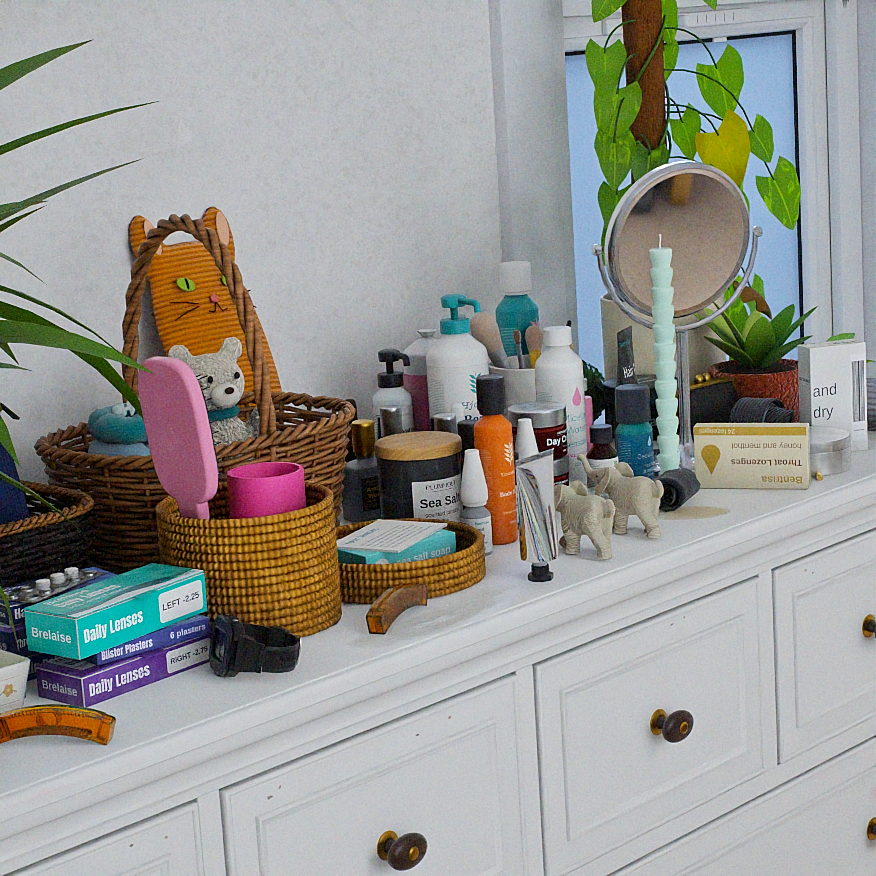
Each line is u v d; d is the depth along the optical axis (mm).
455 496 2073
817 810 2264
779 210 2753
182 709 1626
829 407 2331
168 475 1782
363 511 2167
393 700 1772
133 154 2239
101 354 1669
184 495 1776
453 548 1951
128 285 2058
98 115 1752
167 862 1613
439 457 2053
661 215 2254
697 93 3208
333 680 1688
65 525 1840
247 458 1950
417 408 2386
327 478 2118
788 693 2204
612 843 2012
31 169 2149
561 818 1954
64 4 2159
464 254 2619
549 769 1935
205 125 2306
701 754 2103
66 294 2194
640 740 2029
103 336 2233
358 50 2459
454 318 2311
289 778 1700
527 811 1919
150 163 2257
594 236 3065
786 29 3333
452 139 2585
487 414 2030
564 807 1955
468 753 1853
